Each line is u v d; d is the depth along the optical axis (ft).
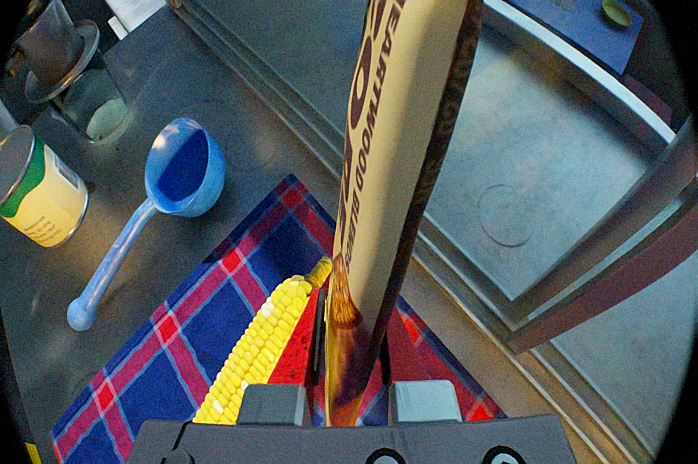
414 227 0.202
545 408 0.716
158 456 0.192
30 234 0.916
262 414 0.252
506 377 0.752
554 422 0.190
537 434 0.186
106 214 1.032
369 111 0.191
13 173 0.810
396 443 0.193
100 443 0.761
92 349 0.863
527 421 0.193
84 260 0.975
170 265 0.940
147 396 0.801
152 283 0.924
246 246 0.937
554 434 0.184
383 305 0.243
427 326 0.811
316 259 0.903
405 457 0.186
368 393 0.766
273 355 0.675
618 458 0.650
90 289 0.855
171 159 0.990
